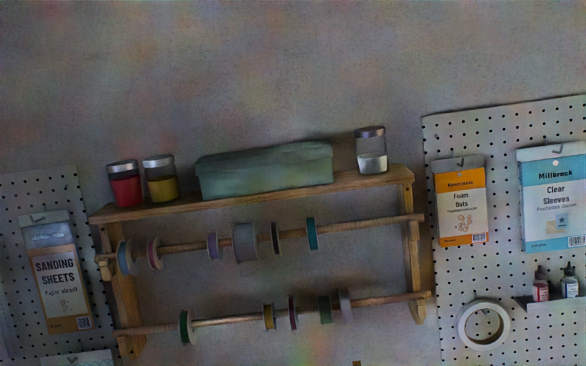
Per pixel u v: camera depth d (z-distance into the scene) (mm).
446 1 953
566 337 1079
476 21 960
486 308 992
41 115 1005
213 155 994
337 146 1015
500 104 995
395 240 1059
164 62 981
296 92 992
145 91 994
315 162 924
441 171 963
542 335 1078
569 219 978
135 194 960
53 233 1016
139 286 1085
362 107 998
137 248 1007
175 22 964
